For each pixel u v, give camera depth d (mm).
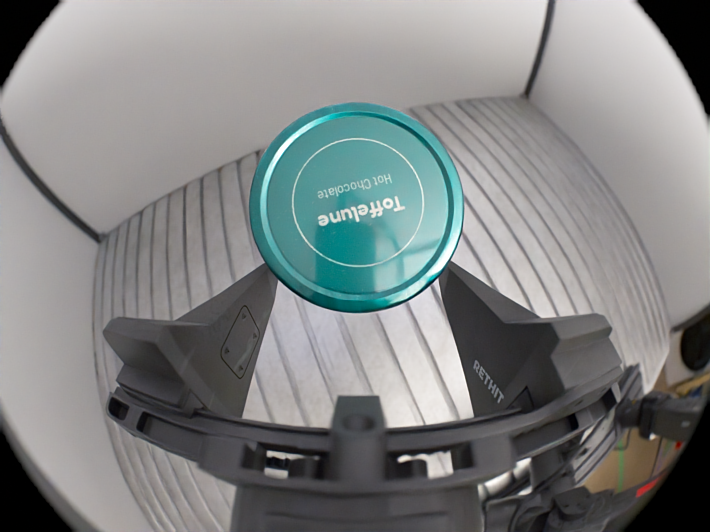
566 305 370
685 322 191
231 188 537
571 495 87
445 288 114
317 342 388
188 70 334
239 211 506
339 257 100
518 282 405
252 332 101
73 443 172
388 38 421
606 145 432
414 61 491
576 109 482
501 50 481
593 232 432
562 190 480
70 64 135
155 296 439
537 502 117
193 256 471
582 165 517
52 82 124
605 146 437
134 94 306
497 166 514
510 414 56
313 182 99
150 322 55
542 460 175
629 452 519
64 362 269
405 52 463
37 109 130
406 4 345
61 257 350
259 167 98
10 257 154
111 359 381
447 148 551
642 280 354
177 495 260
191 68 333
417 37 429
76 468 131
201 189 556
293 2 296
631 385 237
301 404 359
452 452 56
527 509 115
